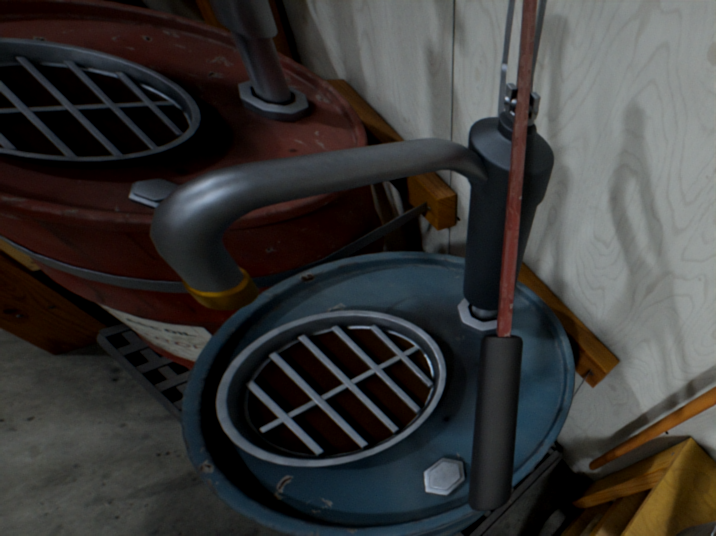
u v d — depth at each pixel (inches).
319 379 15.15
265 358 14.51
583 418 36.10
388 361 16.43
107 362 31.70
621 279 21.89
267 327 15.15
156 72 16.78
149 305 18.40
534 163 11.61
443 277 19.99
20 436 27.81
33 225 13.88
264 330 15.06
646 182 17.22
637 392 27.95
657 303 21.34
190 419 12.49
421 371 16.90
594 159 18.11
